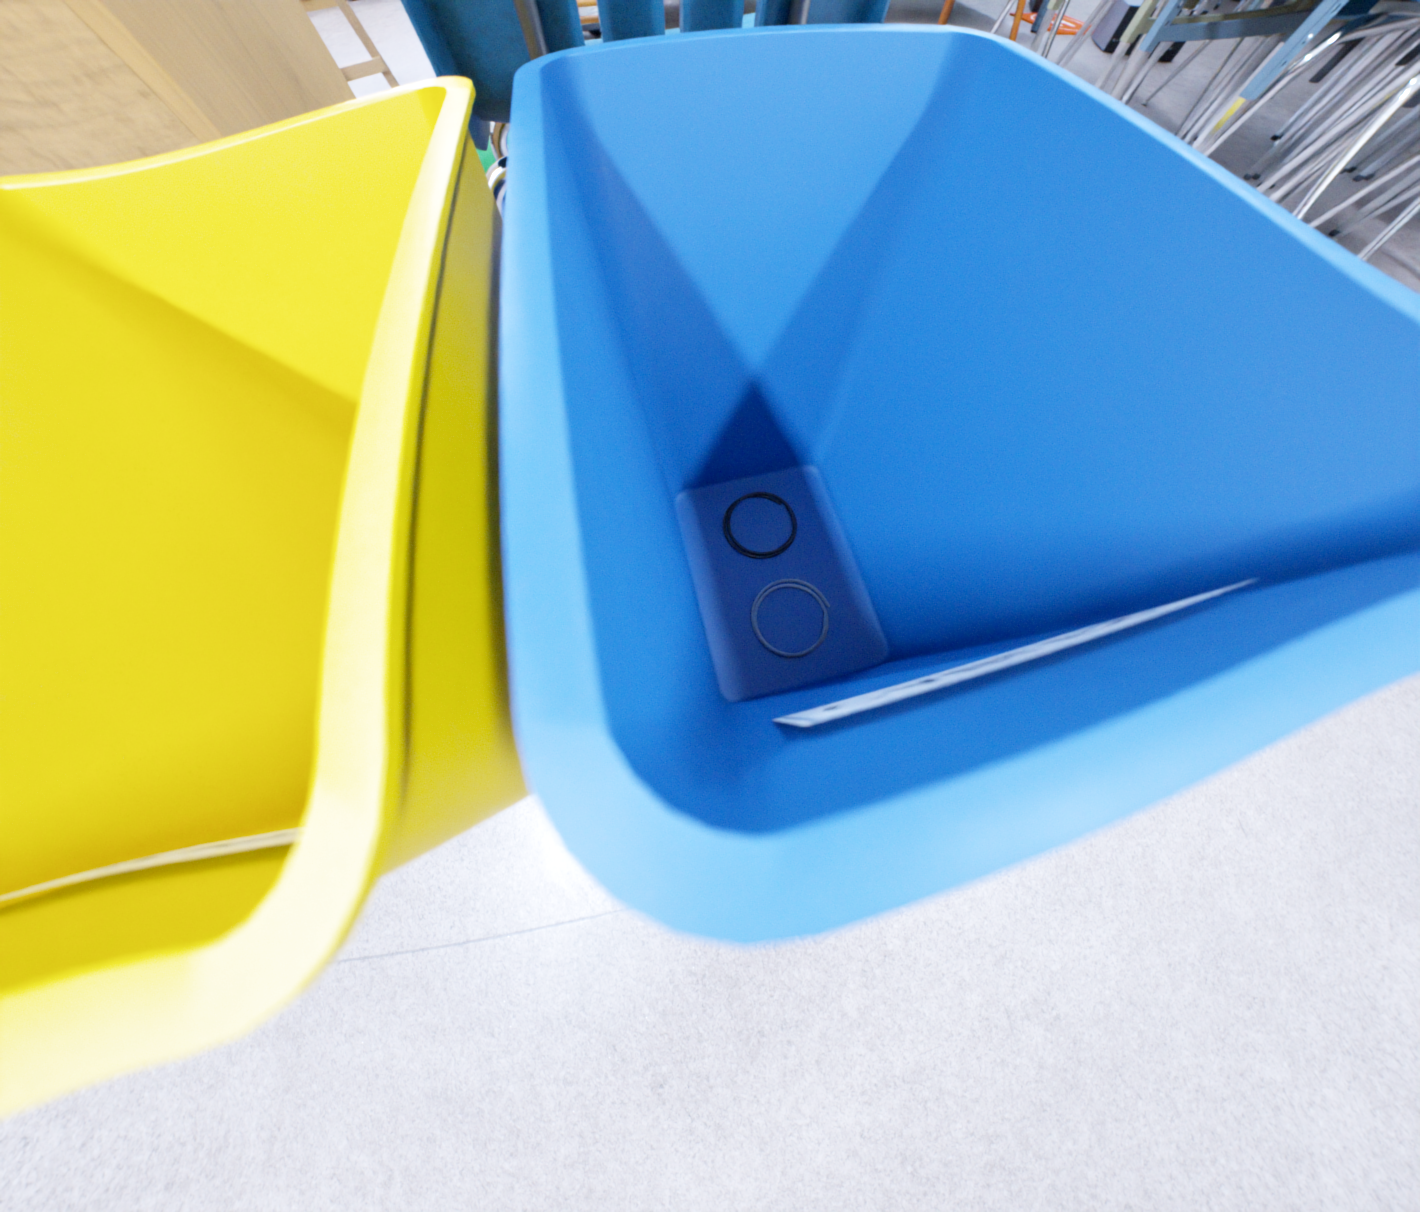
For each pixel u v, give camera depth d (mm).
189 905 71
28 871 135
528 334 93
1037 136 193
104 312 195
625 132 223
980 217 249
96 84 169
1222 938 428
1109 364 199
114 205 172
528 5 203
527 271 102
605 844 55
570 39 234
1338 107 1471
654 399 442
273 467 308
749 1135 382
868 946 451
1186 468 176
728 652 547
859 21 267
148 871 124
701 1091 399
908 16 1881
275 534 301
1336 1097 367
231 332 251
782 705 292
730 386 454
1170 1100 371
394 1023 420
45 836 142
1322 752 501
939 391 339
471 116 281
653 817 57
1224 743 57
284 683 283
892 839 55
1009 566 309
